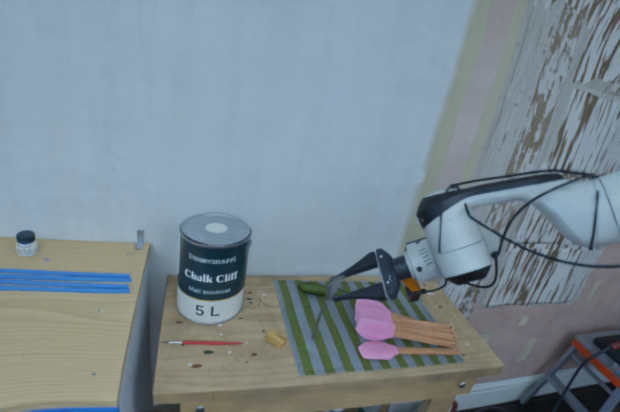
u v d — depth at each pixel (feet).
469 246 2.304
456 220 2.321
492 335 5.626
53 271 3.002
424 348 3.469
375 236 4.306
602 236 1.904
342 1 3.158
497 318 5.477
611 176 1.914
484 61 3.692
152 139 3.279
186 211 3.637
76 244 3.433
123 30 2.864
